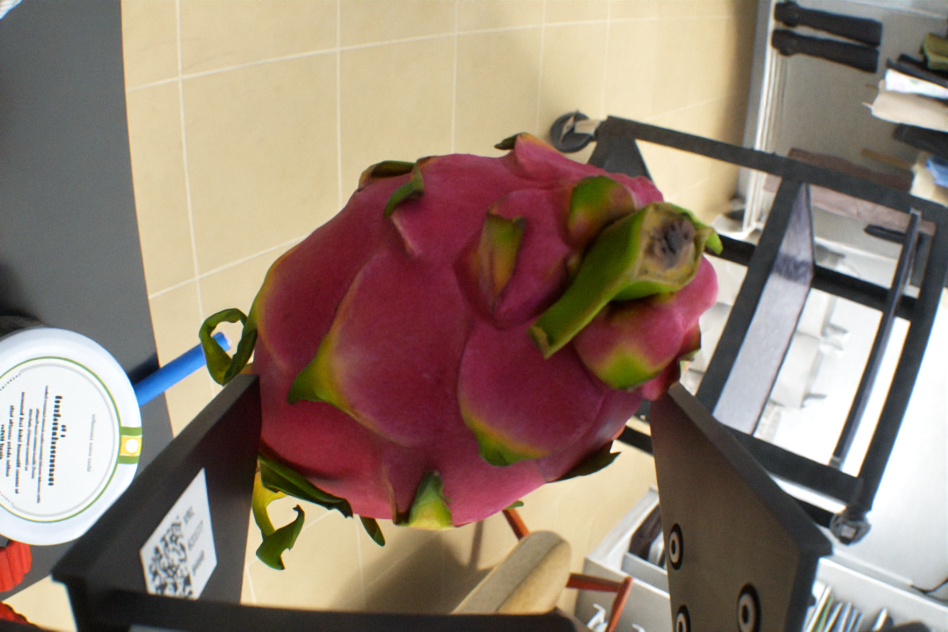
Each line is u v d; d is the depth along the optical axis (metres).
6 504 0.235
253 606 0.075
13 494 0.238
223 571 0.116
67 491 0.256
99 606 0.070
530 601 1.785
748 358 1.620
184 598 0.075
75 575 0.067
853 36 2.373
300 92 1.274
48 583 1.100
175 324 1.208
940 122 2.190
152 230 1.119
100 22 0.283
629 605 3.142
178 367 0.364
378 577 1.938
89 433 0.263
